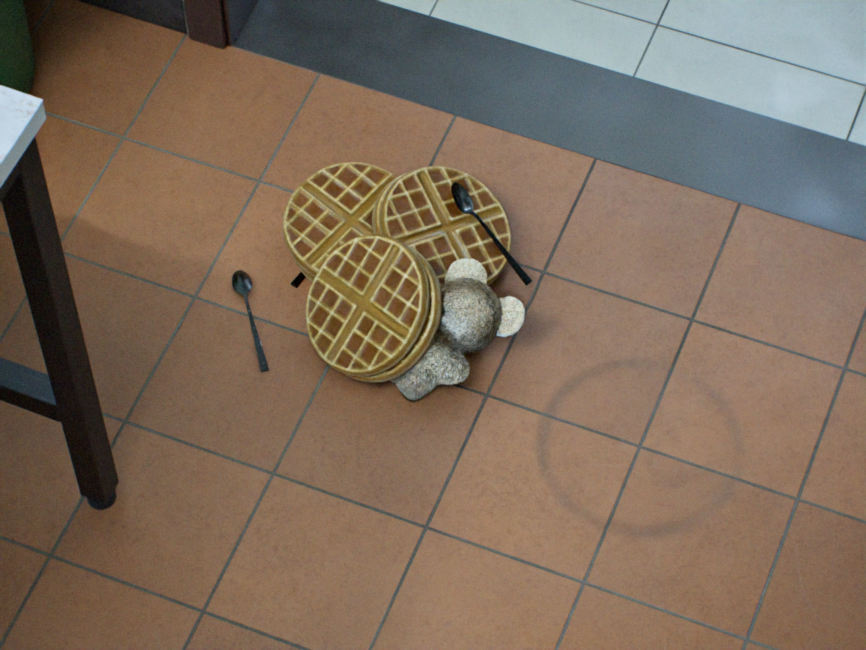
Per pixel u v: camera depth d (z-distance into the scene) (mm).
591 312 2930
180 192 3044
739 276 2958
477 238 2933
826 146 3073
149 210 3028
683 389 2864
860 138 3081
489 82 3142
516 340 2907
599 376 2876
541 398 2859
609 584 2714
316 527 2762
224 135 3097
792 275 2958
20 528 2766
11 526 2768
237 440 2831
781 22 3196
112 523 2768
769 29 3189
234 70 3160
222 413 2853
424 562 2734
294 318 2930
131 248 2994
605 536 2750
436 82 3143
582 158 3068
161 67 3164
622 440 2824
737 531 2752
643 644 2671
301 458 2815
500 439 2827
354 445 2825
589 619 2689
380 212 2906
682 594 2706
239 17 3176
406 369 2823
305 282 2961
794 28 3189
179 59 3172
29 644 2680
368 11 3216
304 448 2823
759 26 3192
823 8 3209
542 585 2715
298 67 3161
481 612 2696
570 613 2694
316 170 3062
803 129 3090
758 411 2845
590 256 2978
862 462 2802
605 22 3200
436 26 3199
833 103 3114
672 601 2701
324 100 3128
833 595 2703
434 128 3099
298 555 2741
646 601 2701
